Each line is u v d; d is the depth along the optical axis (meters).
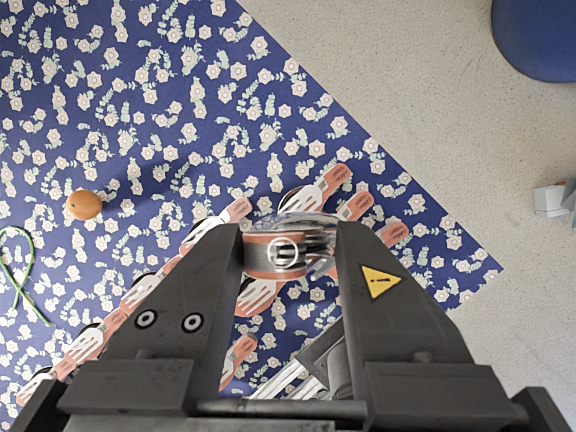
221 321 0.107
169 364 0.080
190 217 0.473
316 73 1.092
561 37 0.791
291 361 0.490
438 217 0.433
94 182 0.480
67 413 0.083
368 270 0.111
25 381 0.560
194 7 0.421
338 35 1.064
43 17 0.446
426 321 0.093
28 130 0.478
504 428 0.082
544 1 0.771
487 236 1.122
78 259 0.506
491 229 1.117
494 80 1.035
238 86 0.433
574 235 1.090
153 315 0.100
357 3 1.041
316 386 0.476
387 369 0.075
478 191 1.100
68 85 0.459
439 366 0.076
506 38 0.947
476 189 1.099
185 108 0.446
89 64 0.450
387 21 1.040
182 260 0.121
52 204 0.494
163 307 0.103
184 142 0.454
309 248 0.136
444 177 1.104
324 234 0.165
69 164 0.480
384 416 0.069
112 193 0.480
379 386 0.072
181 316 0.099
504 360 1.193
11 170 0.492
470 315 1.178
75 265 0.509
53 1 0.440
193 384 0.079
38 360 0.549
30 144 0.481
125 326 0.097
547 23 0.794
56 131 0.473
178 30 0.429
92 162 0.475
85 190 0.454
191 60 0.434
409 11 1.028
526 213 1.095
